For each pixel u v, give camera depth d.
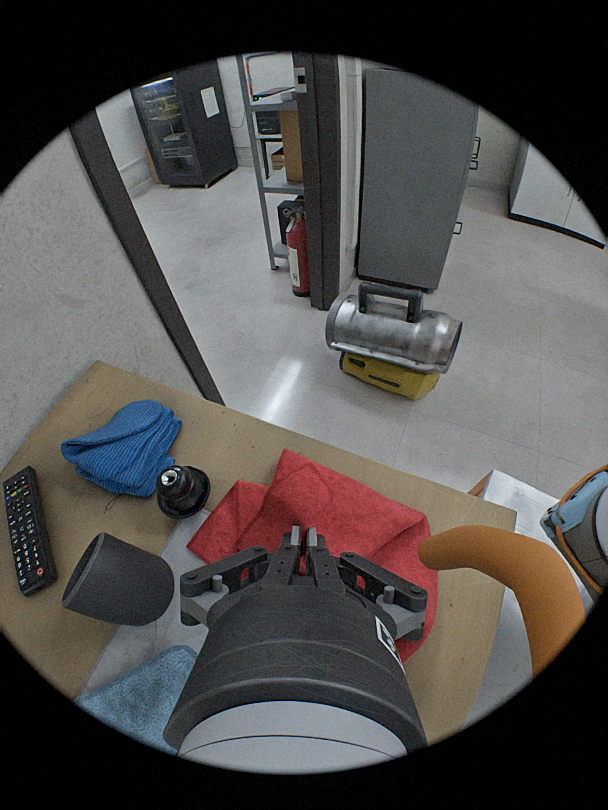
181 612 0.149
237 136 2.925
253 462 0.353
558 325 1.471
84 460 0.331
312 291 1.625
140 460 0.340
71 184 0.363
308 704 0.064
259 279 1.909
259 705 0.065
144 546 0.313
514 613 0.358
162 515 0.330
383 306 1.152
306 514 0.230
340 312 1.204
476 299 1.626
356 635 0.087
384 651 0.087
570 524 0.258
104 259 0.454
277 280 1.884
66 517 0.338
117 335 0.525
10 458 0.410
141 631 0.264
